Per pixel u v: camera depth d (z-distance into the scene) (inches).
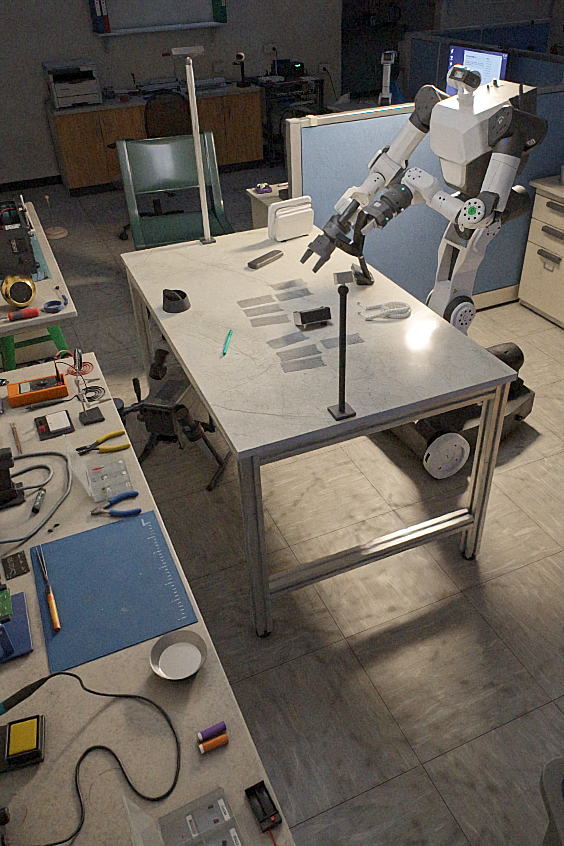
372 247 136.25
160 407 103.61
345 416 71.22
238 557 97.71
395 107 122.33
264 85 248.21
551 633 85.11
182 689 48.35
